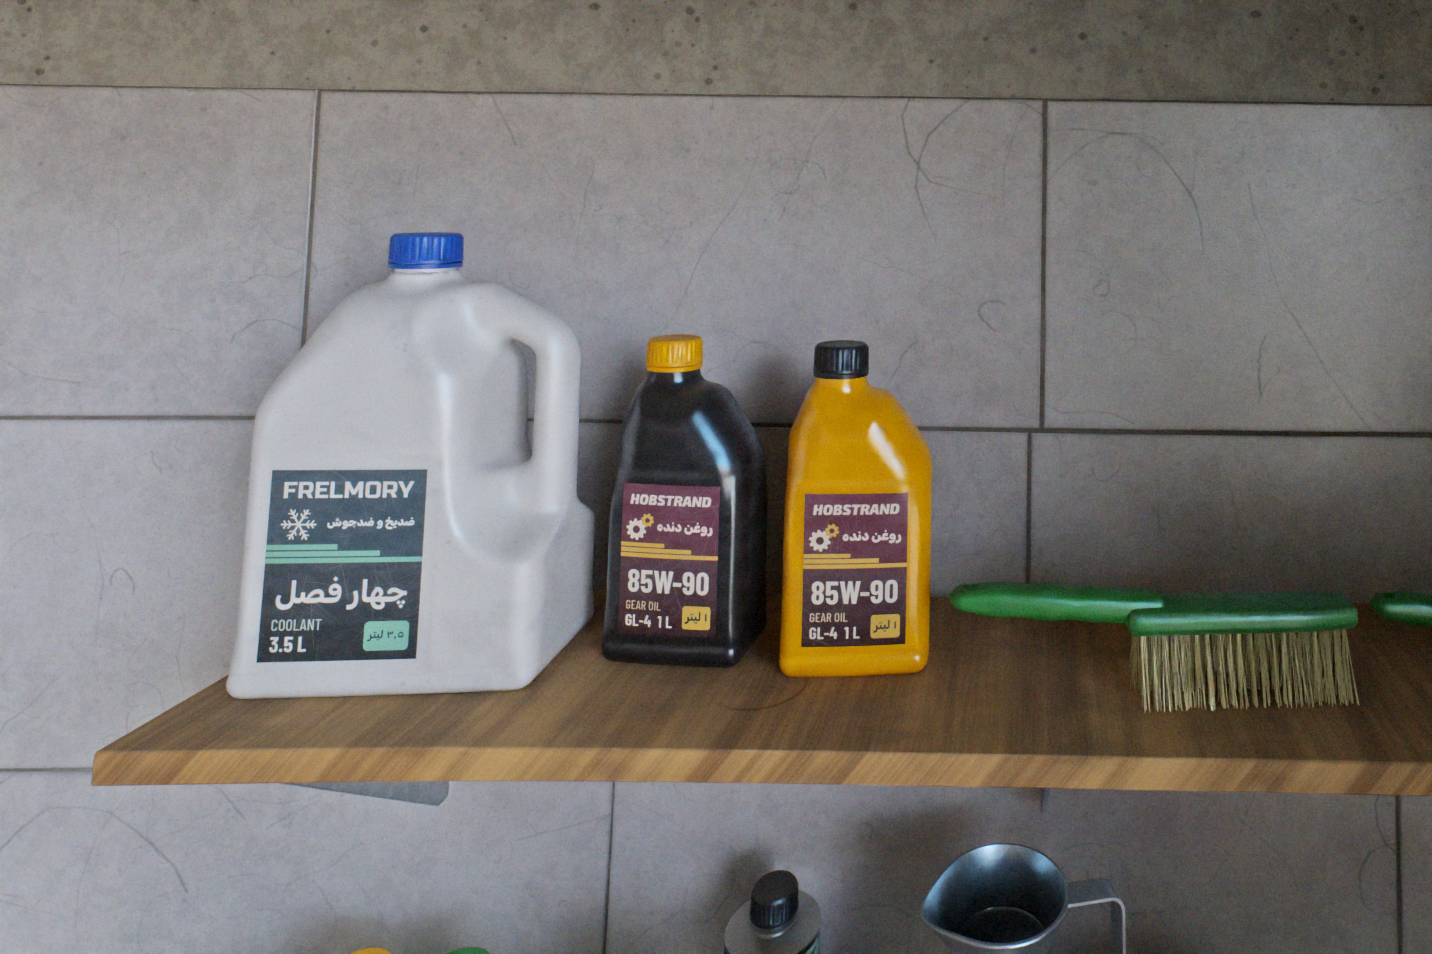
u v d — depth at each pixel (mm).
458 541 605
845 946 756
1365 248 786
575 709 587
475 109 796
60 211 793
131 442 782
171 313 788
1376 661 663
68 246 792
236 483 780
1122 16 798
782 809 762
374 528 602
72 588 776
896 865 759
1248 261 786
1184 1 799
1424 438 777
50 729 769
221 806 765
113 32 802
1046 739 561
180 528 778
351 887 760
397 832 762
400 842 762
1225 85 795
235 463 781
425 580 603
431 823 763
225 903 760
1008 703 601
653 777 544
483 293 653
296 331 787
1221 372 781
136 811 765
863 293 786
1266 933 755
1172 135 793
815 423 638
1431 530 773
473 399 629
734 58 798
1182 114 794
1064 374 782
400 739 555
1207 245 787
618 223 790
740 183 792
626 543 644
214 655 772
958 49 797
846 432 636
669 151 794
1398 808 761
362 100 797
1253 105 794
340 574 600
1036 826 760
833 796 762
